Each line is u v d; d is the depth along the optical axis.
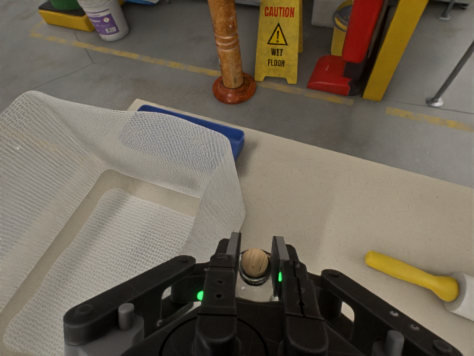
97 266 0.426
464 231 0.405
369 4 1.296
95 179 0.513
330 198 0.452
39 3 2.789
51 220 0.448
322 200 0.451
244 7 2.394
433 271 0.381
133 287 0.105
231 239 0.162
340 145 1.542
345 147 1.532
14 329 0.391
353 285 0.119
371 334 0.101
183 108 1.810
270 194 0.466
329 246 0.411
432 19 2.064
